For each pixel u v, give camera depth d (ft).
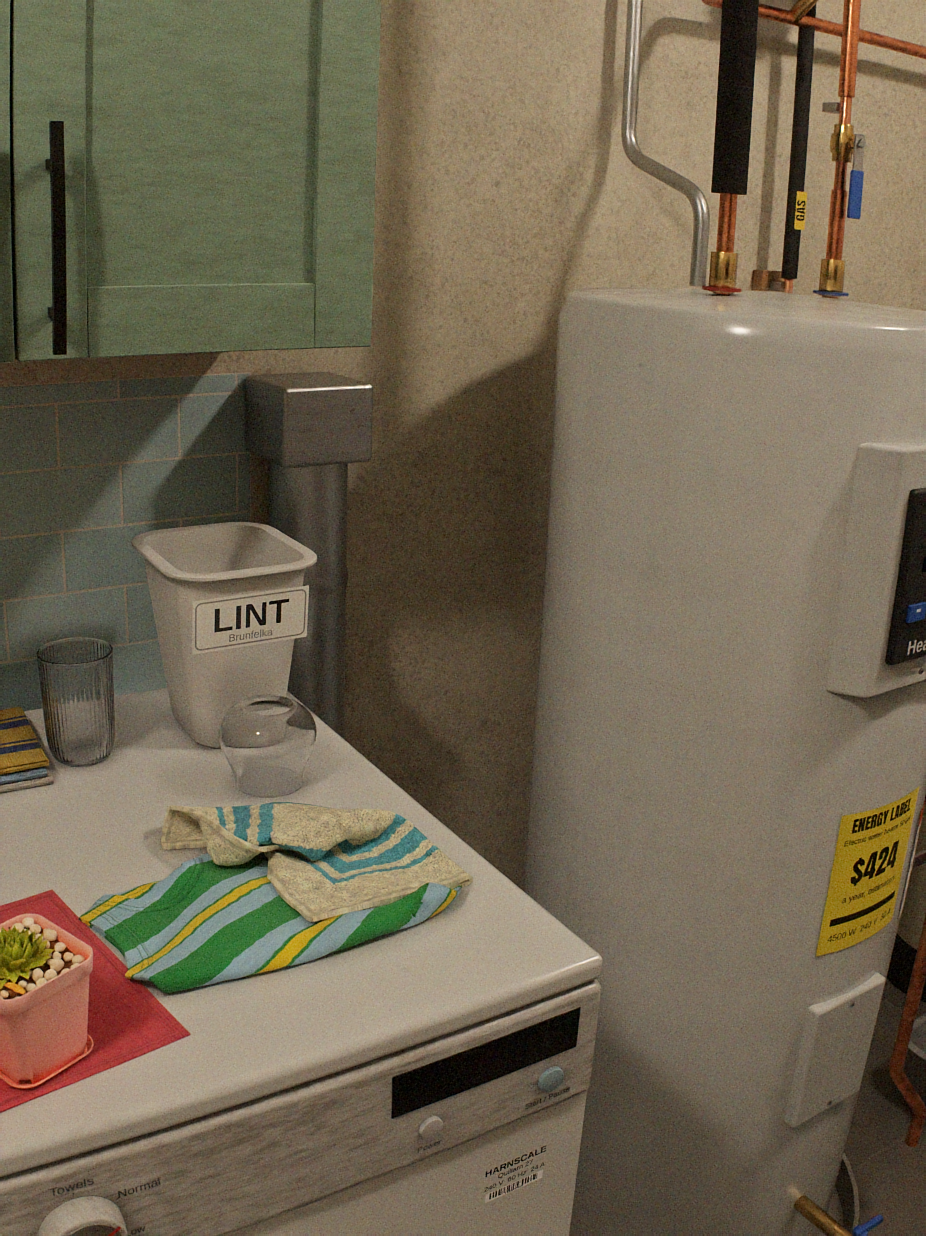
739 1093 4.712
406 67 4.766
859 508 3.983
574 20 5.131
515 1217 3.154
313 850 3.292
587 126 5.321
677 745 4.361
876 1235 5.722
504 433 5.524
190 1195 2.479
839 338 3.846
